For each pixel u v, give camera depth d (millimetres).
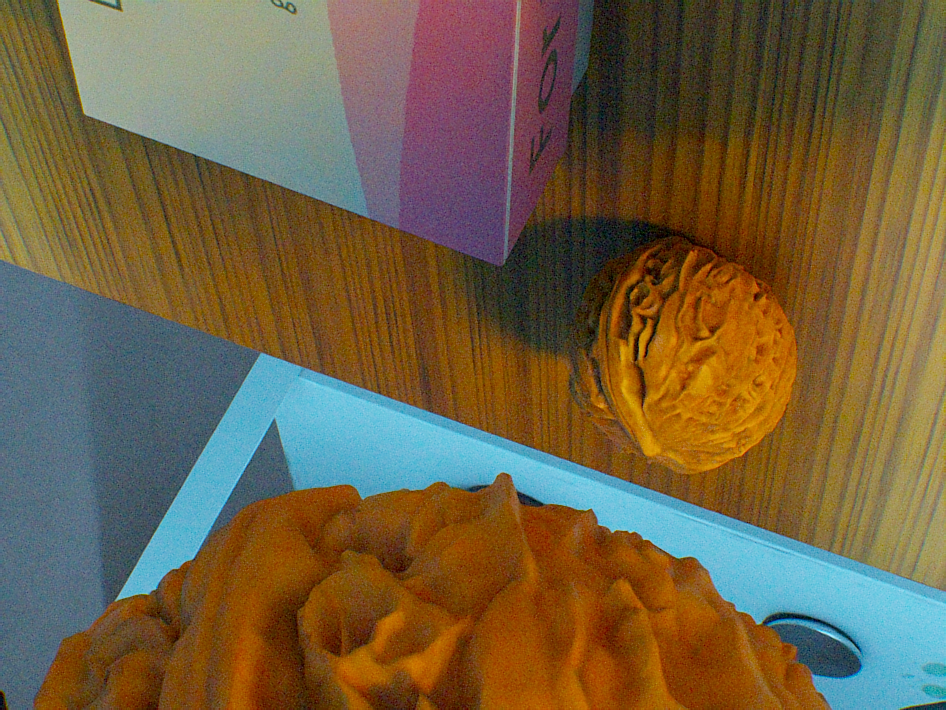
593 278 352
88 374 1938
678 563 83
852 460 395
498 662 69
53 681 79
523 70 271
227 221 423
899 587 1269
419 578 74
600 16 315
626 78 325
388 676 69
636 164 344
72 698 79
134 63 303
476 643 69
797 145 320
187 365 1938
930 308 341
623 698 70
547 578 74
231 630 71
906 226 325
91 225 452
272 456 1874
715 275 338
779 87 310
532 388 427
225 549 78
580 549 78
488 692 68
